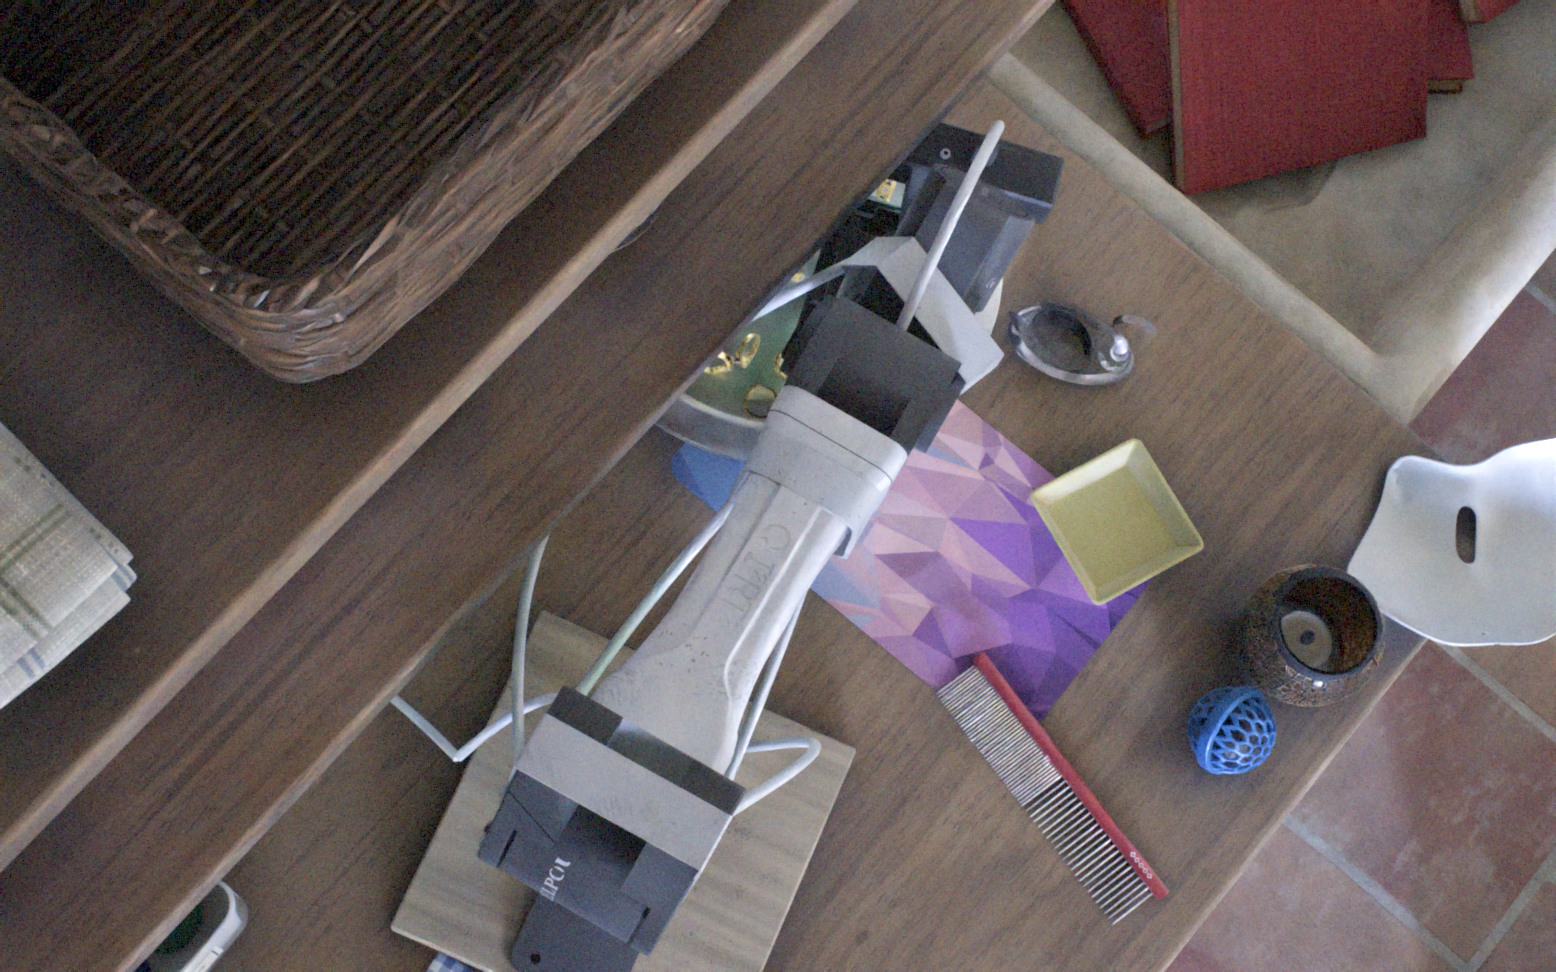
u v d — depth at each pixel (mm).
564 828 1040
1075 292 1587
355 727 1061
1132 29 1862
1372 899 2413
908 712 1495
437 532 1087
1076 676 1513
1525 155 1831
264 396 766
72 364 762
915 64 1178
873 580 1516
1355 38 1824
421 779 1452
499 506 1093
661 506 1515
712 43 818
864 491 1064
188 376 765
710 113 810
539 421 1106
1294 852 2418
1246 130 1836
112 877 1029
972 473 1543
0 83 672
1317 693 1469
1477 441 2565
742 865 1440
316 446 764
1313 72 1828
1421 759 2459
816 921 1453
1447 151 1904
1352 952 2395
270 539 754
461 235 743
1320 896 2408
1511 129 1916
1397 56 1842
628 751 1040
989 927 1463
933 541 1527
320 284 666
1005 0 1193
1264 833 1498
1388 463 1577
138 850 1034
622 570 1501
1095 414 1564
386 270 687
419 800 1448
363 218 777
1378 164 1894
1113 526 1538
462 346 778
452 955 1408
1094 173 1613
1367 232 1877
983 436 1551
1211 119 1822
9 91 671
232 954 1411
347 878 1430
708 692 1014
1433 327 1651
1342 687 1466
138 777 1042
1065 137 1662
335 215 776
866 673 1499
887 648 1505
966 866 1472
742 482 1122
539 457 1102
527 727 1449
